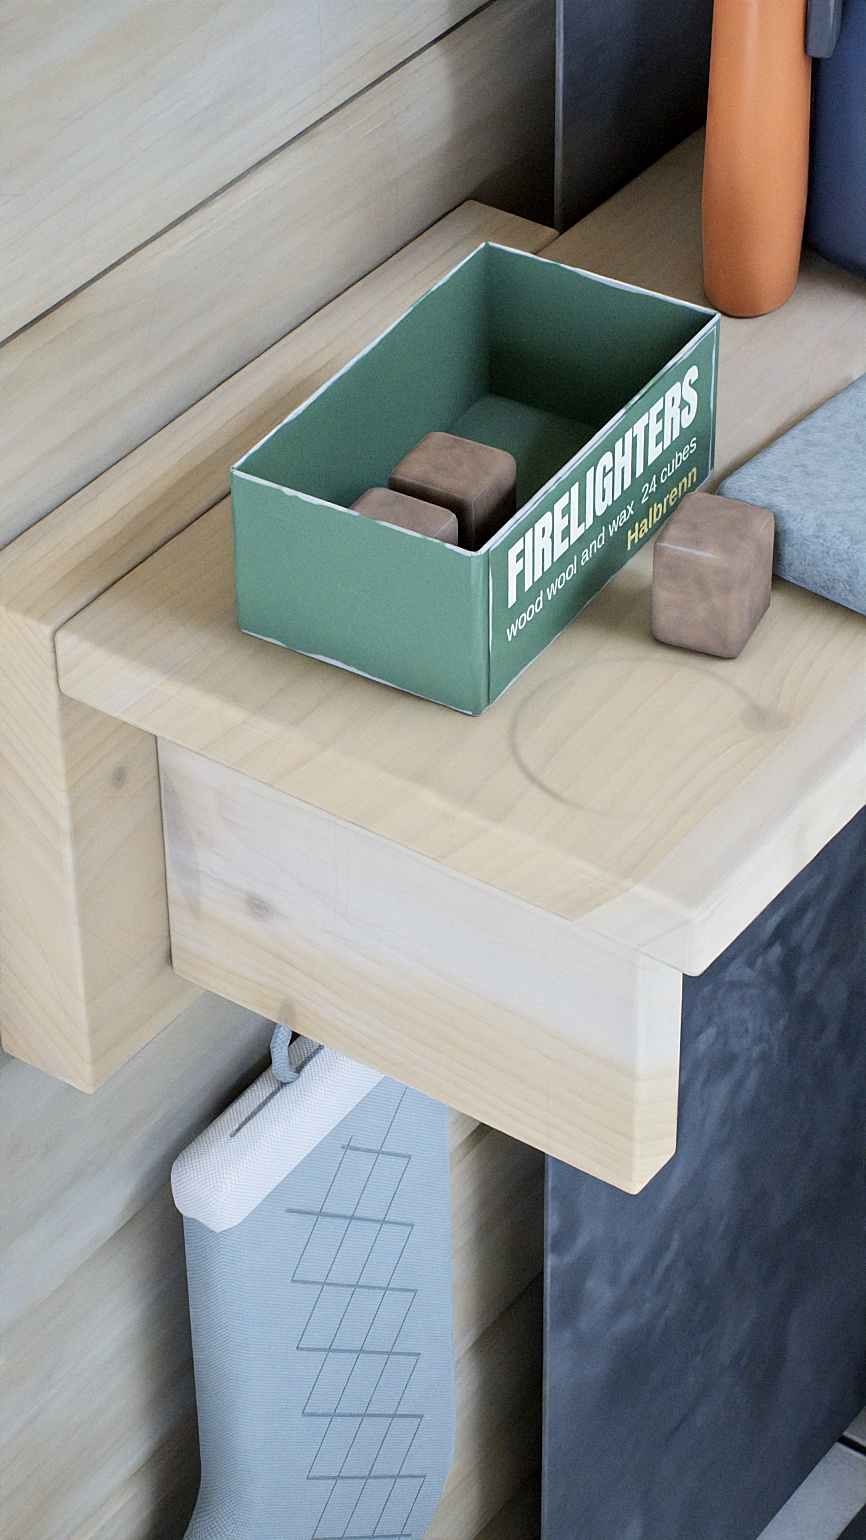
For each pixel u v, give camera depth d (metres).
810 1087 1.661
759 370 1.141
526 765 1.001
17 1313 1.240
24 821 1.102
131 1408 1.328
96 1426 1.311
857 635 1.042
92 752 1.088
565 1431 1.572
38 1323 1.256
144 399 1.112
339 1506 1.408
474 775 0.998
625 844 0.977
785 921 1.569
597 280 1.085
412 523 1.018
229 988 1.155
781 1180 1.672
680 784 0.995
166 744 1.110
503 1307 1.559
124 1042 1.161
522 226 1.204
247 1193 1.259
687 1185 1.585
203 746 1.035
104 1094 1.236
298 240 1.149
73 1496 1.316
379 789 1.002
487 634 1.004
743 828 0.981
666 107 1.238
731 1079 1.583
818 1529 1.899
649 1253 1.578
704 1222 1.615
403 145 1.178
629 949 1.039
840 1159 1.724
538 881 0.984
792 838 0.986
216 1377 1.307
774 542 1.052
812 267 1.184
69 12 1.018
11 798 1.099
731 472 1.101
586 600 1.050
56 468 1.089
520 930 1.061
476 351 1.115
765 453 1.071
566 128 1.190
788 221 1.145
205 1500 1.350
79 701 1.073
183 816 1.123
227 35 1.081
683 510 1.028
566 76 1.178
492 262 1.101
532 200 1.255
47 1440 1.287
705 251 1.158
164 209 1.086
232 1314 1.288
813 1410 1.818
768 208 1.137
